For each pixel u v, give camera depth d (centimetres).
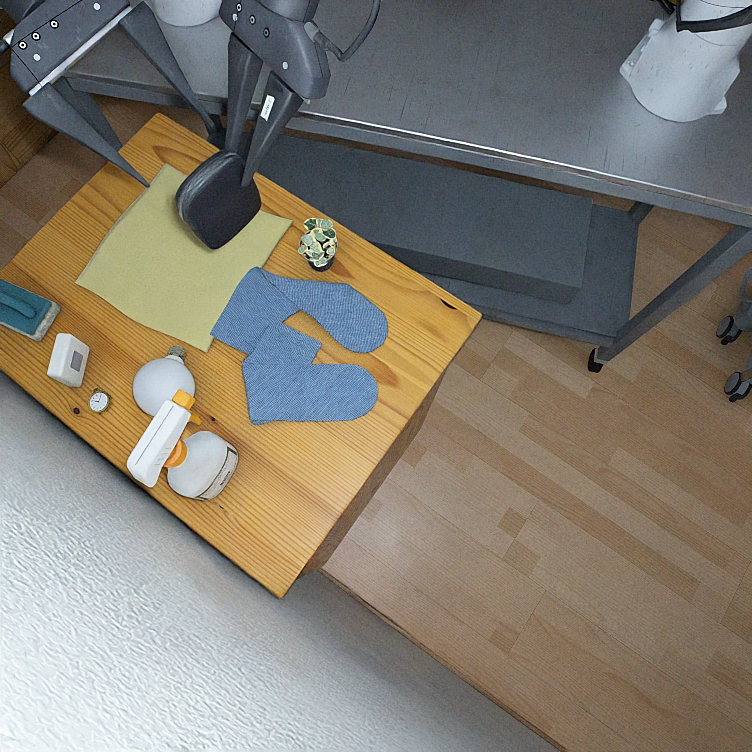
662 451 154.0
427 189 142.0
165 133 89.5
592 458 153.5
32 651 26.5
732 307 167.1
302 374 76.6
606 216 151.3
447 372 161.0
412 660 109.5
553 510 149.3
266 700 41.4
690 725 133.2
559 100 89.2
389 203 140.7
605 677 136.9
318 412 75.2
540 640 139.6
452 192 141.7
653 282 169.5
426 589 143.5
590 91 89.8
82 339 78.9
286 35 45.1
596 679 136.7
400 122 87.7
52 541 40.9
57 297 80.8
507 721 117.7
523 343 163.6
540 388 159.5
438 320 79.6
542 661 138.1
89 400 75.5
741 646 138.6
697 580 143.7
